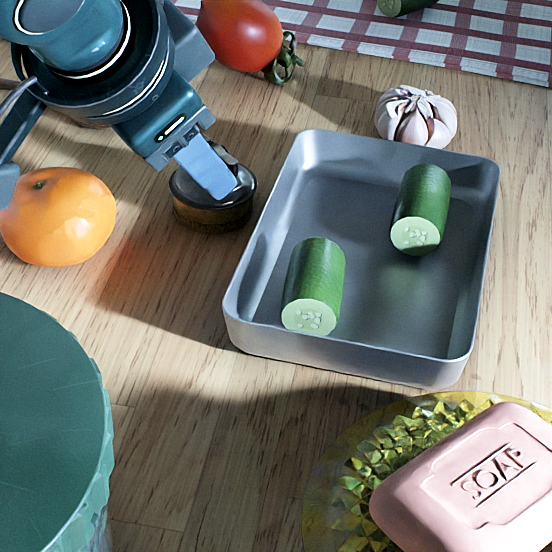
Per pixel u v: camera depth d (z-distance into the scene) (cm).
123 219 67.2
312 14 89.3
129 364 57.4
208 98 78.8
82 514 36.4
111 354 58.0
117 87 44.4
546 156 74.5
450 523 41.0
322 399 56.0
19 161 71.8
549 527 41.8
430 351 58.7
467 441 44.5
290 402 55.7
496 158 74.0
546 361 58.7
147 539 48.8
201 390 56.2
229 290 57.7
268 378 57.0
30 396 40.2
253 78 81.3
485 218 66.8
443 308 61.5
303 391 56.4
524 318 61.3
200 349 58.5
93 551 40.1
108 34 43.1
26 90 45.7
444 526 40.9
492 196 66.5
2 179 46.5
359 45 85.2
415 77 82.3
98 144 73.6
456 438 44.7
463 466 43.3
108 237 65.7
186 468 52.1
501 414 45.7
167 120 47.7
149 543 48.6
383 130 73.6
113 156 72.5
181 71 50.3
